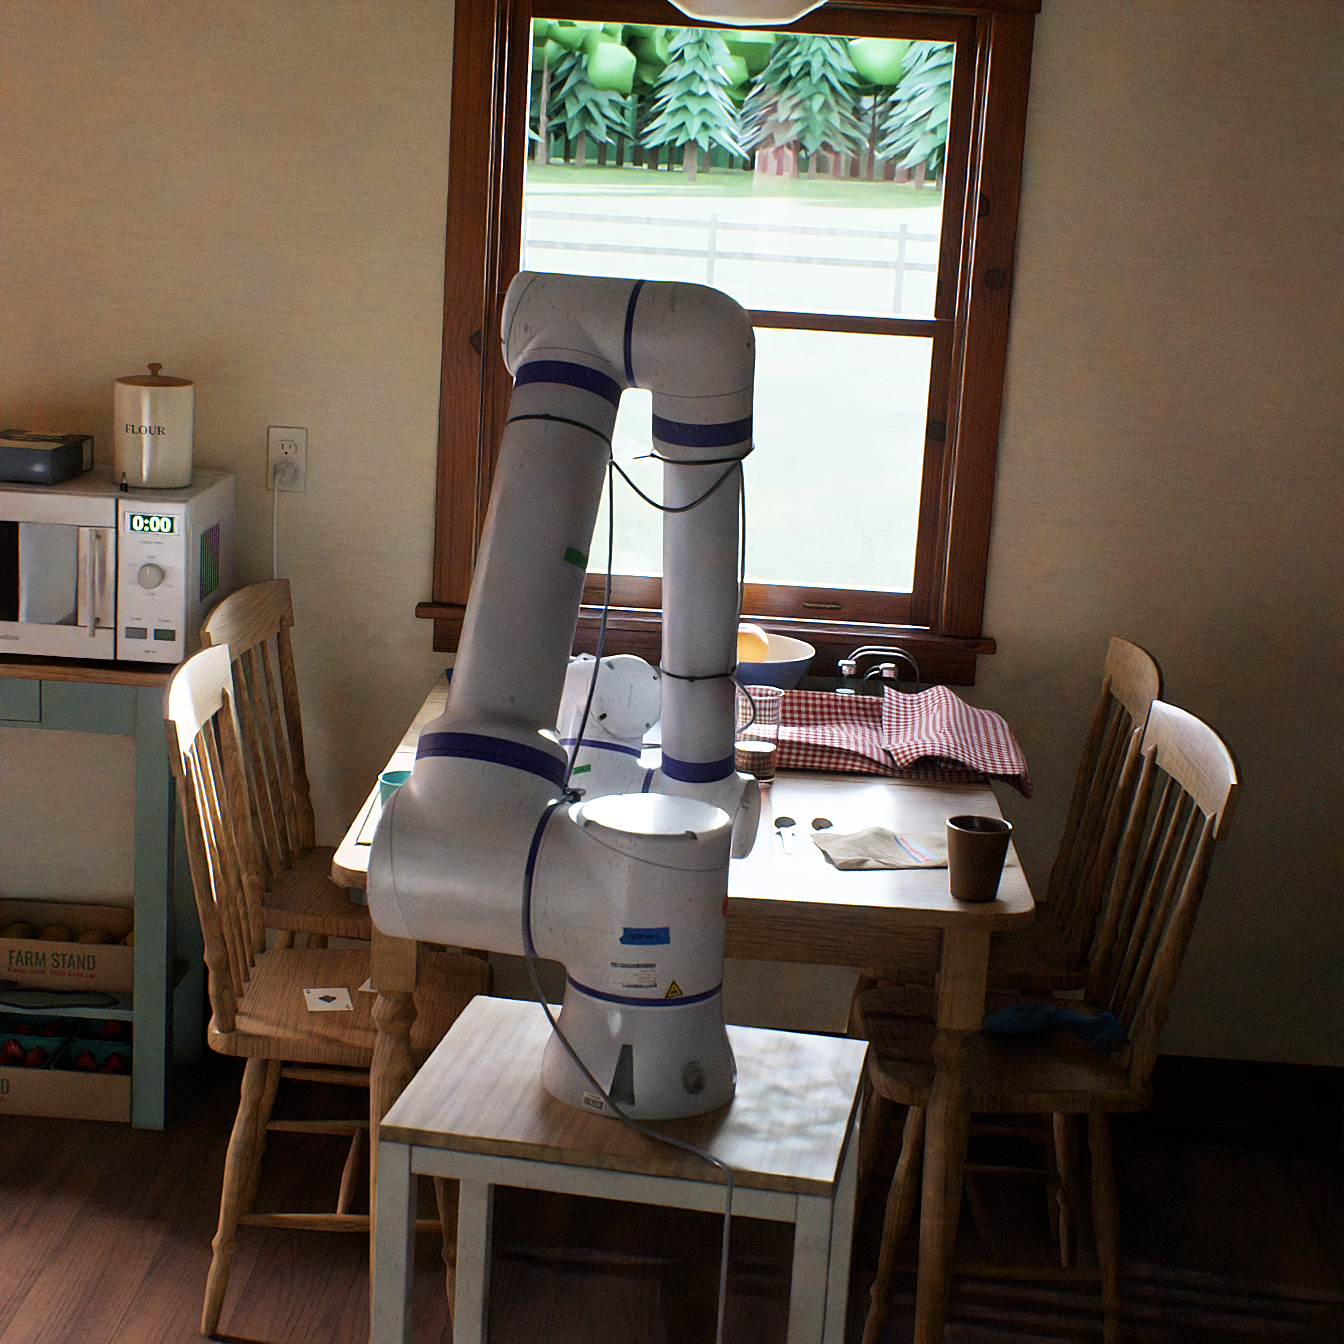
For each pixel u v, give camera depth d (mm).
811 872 3172
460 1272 2717
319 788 4351
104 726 3953
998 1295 3665
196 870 3257
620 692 2828
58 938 4250
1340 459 4159
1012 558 4216
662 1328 3502
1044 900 4346
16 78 4103
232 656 3875
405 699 4310
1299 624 4223
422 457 4216
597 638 4257
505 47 4084
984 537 4192
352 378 4191
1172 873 3383
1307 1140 4316
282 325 4176
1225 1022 4383
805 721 3951
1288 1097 4395
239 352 4189
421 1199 3877
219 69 4088
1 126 4121
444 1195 3388
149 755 3940
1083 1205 4000
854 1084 2488
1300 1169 4197
